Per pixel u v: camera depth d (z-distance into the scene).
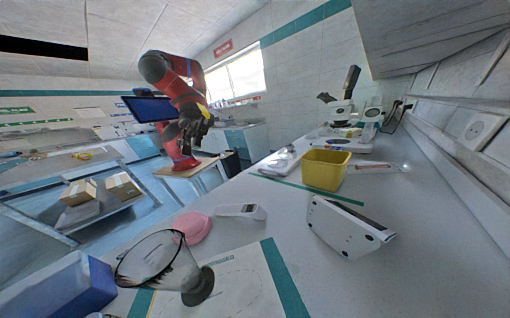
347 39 1.333
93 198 1.615
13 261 1.123
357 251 0.207
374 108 0.528
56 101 2.764
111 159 1.211
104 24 1.531
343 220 0.224
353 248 0.212
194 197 1.677
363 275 0.201
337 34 1.354
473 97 0.386
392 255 0.220
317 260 0.227
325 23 1.361
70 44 1.776
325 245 0.249
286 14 1.499
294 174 0.513
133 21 1.544
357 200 0.345
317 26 1.407
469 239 0.228
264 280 0.157
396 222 0.274
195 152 3.792
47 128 2.606
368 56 0.429
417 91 0.927
